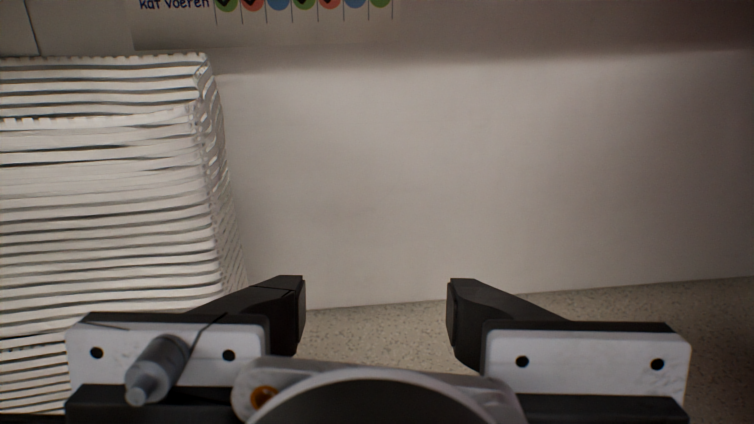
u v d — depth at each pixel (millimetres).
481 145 379
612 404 122
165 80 335
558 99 368
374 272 422
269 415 97
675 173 407
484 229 414
